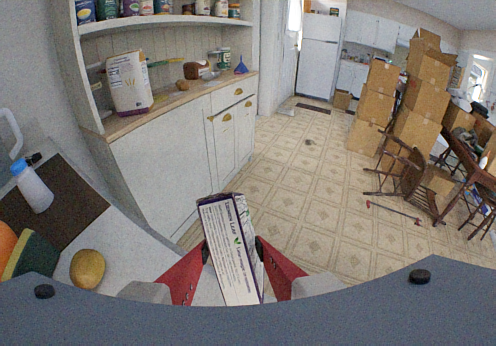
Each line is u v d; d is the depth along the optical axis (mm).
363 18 2767
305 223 1321
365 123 1817
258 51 2208
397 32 2532
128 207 878
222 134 1223
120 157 611
